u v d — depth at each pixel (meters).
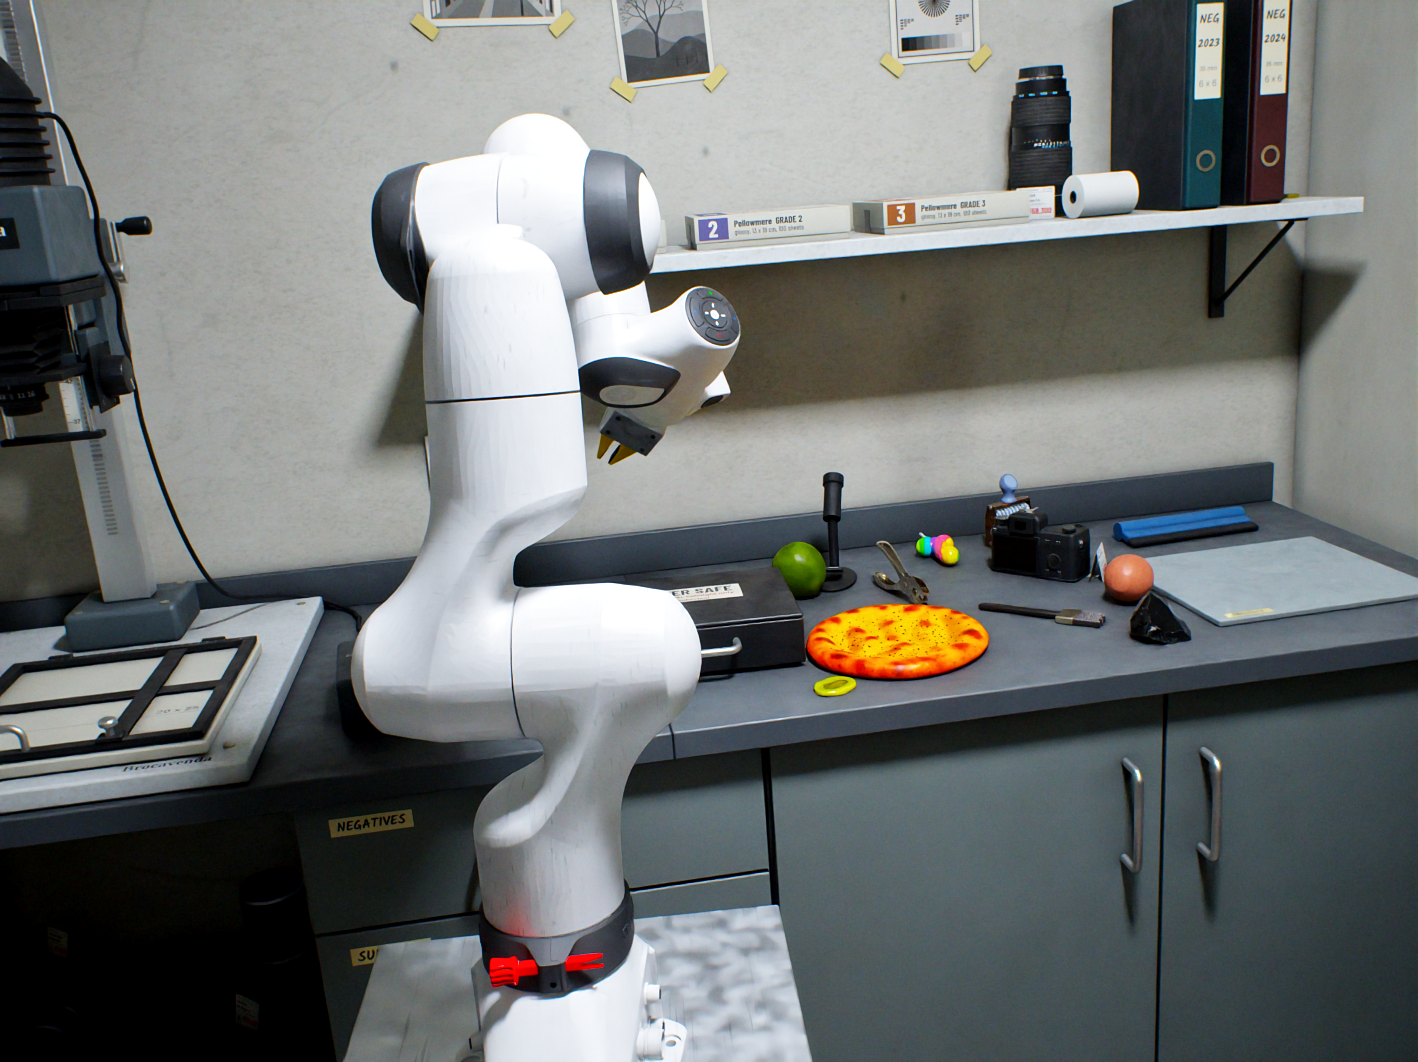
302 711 1.479
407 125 1.714
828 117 1.794
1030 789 1.454
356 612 1.799
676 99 1.757
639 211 0.942
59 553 1.788
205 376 1.757
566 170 0.940
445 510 0.897
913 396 1.916
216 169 1.693
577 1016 0.939
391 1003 1.127
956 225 1.667
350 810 1.338
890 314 1.879
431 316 0.885
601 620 0.904
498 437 0.874
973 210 1.663
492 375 0.868
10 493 1.758
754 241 1.624
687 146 1.775
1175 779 1.479
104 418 1.630
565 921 0.952
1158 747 1.465
